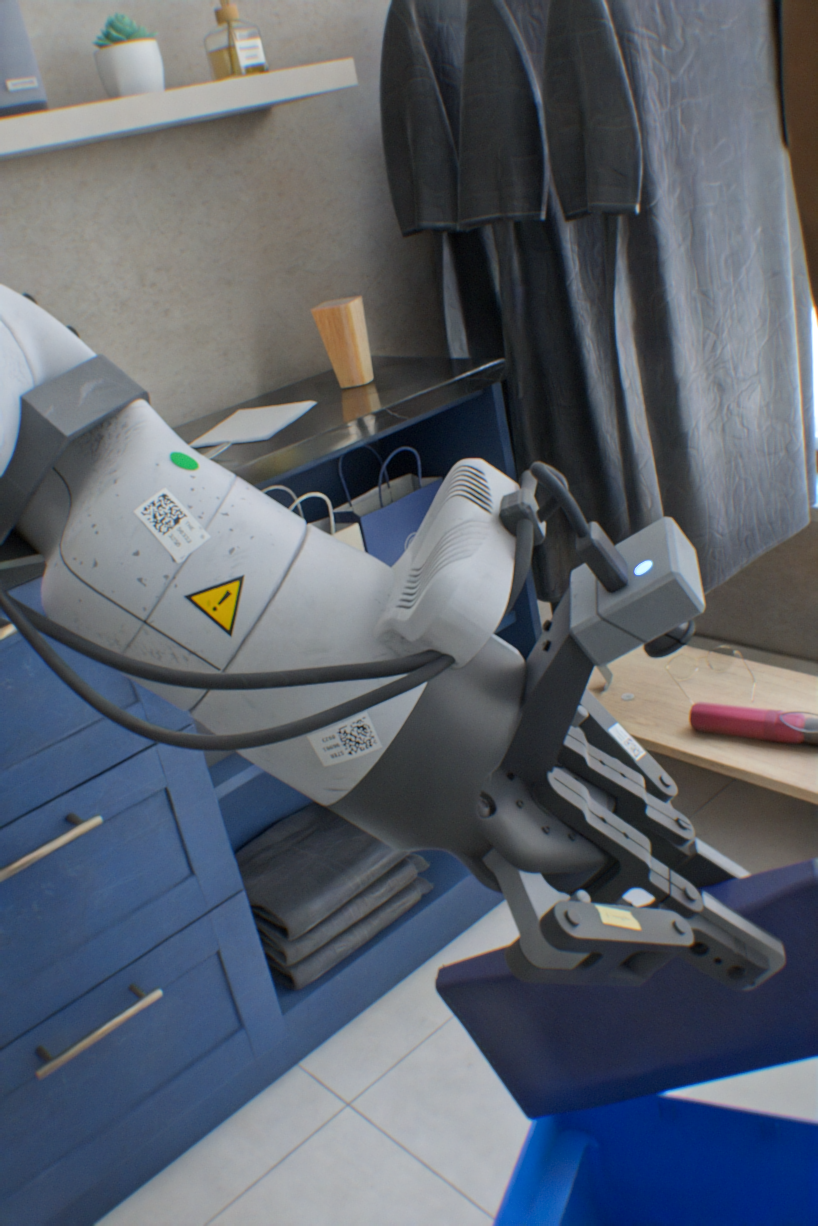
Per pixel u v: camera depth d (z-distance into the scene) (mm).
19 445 342
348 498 1836
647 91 1556
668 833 400
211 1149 1621
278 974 1743
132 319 1665
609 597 332
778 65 1785
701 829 2064
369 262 1925
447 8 1740
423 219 1743
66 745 1352
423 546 349
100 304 1630
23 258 1550
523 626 1873
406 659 308
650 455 1674
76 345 362
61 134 1353
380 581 352
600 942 335
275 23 1741
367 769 342
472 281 1867
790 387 1891
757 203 1778
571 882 367
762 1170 494
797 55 1282
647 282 1627
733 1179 502
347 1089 1672
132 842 1438
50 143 1346
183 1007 1529
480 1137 1549
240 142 1734
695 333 1716
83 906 1408
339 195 1865
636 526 1688
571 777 371
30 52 1375
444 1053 1698
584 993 414
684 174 1641
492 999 424
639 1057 427
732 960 380
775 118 1766
